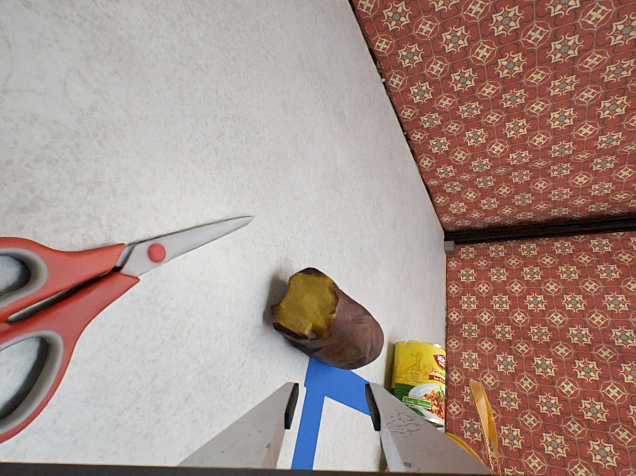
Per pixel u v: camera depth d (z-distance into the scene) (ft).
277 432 0.331
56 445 0.511
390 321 1.785
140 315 0.642
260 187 0.984
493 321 2.803
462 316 2.939
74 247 0.559
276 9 1.154
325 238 1.281
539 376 2.459
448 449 0.281
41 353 0.507
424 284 2.460
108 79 0.636
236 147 0.915
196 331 0.746
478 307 2.905
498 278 2.920
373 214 1.733
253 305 0.908
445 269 3.172
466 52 1.899
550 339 2.548
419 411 1.489
